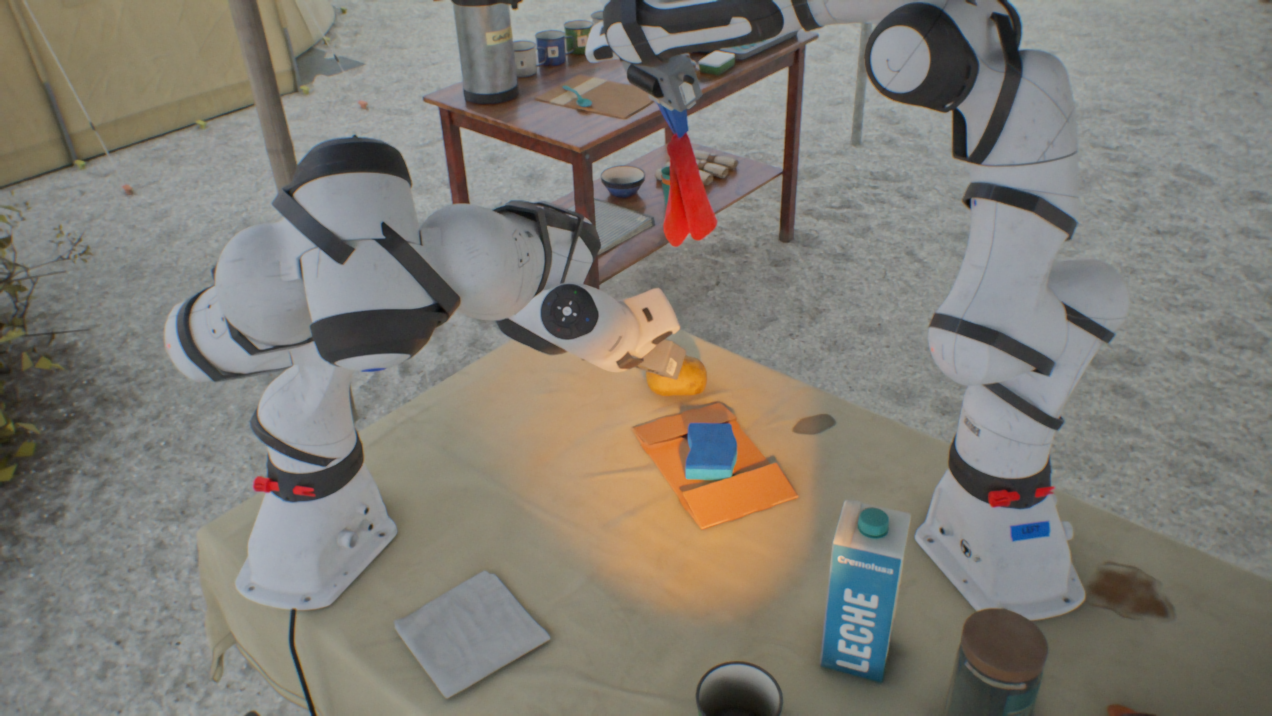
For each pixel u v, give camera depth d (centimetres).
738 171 345.0
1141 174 392.4
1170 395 277.5
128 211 393.7
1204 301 316.1
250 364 115.4
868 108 458.3
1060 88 105.9
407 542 138.6
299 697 144.9
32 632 221.4
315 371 123.3
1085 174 394.0
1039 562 123.4
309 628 127.9
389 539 138.4
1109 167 398.5
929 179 395.0
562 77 292.6
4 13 396.7
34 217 391.8
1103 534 135.8
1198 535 234.1
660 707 115.6
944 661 119.6
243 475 262.1
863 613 112.3
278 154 233.7
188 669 211.6
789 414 159.4
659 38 128.1
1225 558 228.1
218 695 206.0
